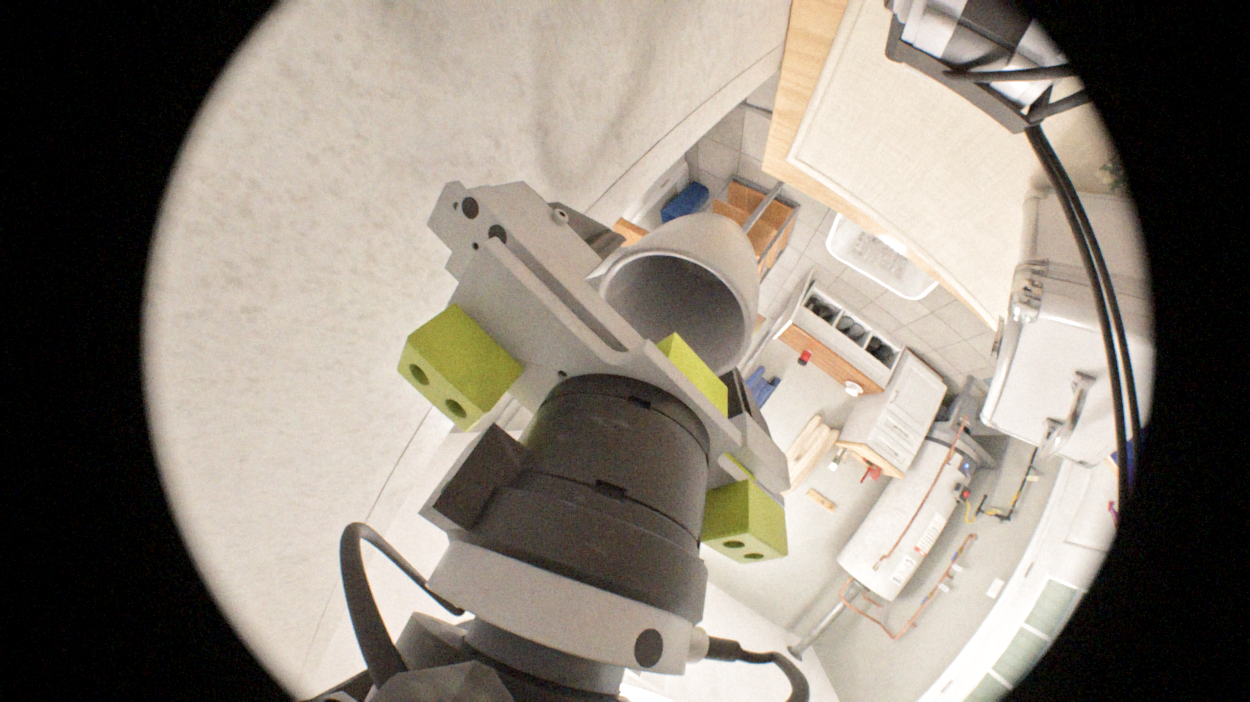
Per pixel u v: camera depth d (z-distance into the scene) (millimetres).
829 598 1825
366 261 92
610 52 116
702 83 185
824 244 1768
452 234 90
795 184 395
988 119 140
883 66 176
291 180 53
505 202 81
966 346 1407
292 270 67
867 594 1680
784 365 2391
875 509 1739
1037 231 131
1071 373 116
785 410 2302
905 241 329
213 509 53
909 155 233
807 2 166
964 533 1279
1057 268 111
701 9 129
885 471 1752
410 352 66
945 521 1373
